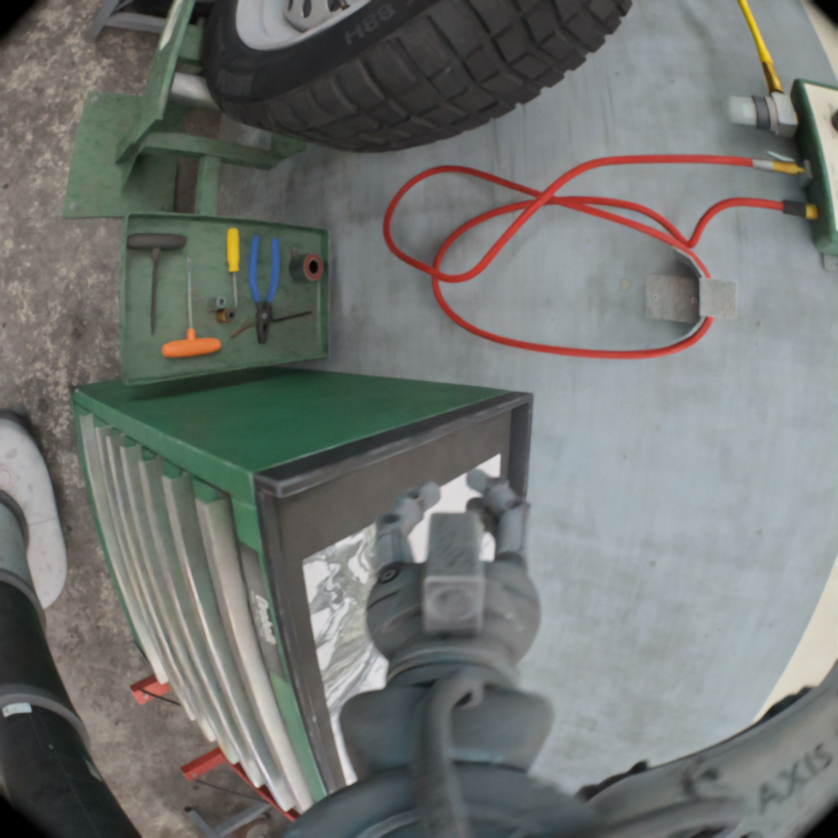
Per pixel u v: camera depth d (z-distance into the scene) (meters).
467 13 0.228
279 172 0.906
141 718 0.998
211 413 0.484
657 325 0.535
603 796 0.057
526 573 0.137
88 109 0.676
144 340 0.534
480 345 0.699
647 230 0.483
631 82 0.459
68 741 0.191
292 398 0.575
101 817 0.132
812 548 0.427
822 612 0.412
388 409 0.508
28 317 0.721
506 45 0.264
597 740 0.677
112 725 0.896
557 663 0.710
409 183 0.691
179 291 0.568
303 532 0.341
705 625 0.540
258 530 0.308
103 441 0.528
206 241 0.588
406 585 0.128
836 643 0.388
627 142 0.495
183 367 0.595
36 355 0.756
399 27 0.242
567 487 0.654
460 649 0.101
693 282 0.490
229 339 0.656
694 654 0.553
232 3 0.365
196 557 0.380
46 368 0.786
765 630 0.476
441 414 0.484
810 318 0.399
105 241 0.861
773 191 0.389
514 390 0.679
